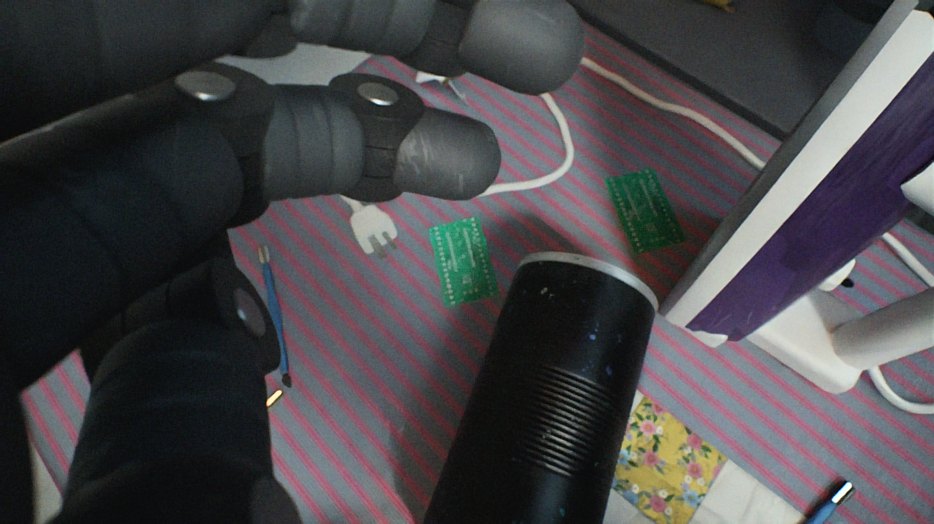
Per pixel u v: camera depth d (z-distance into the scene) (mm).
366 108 97
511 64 96
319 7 77
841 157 228
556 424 282
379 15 83
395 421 387
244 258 452
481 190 112
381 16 83
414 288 429
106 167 63
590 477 281
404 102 104
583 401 288
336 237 454
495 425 290
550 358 297
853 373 351
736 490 351
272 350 97
